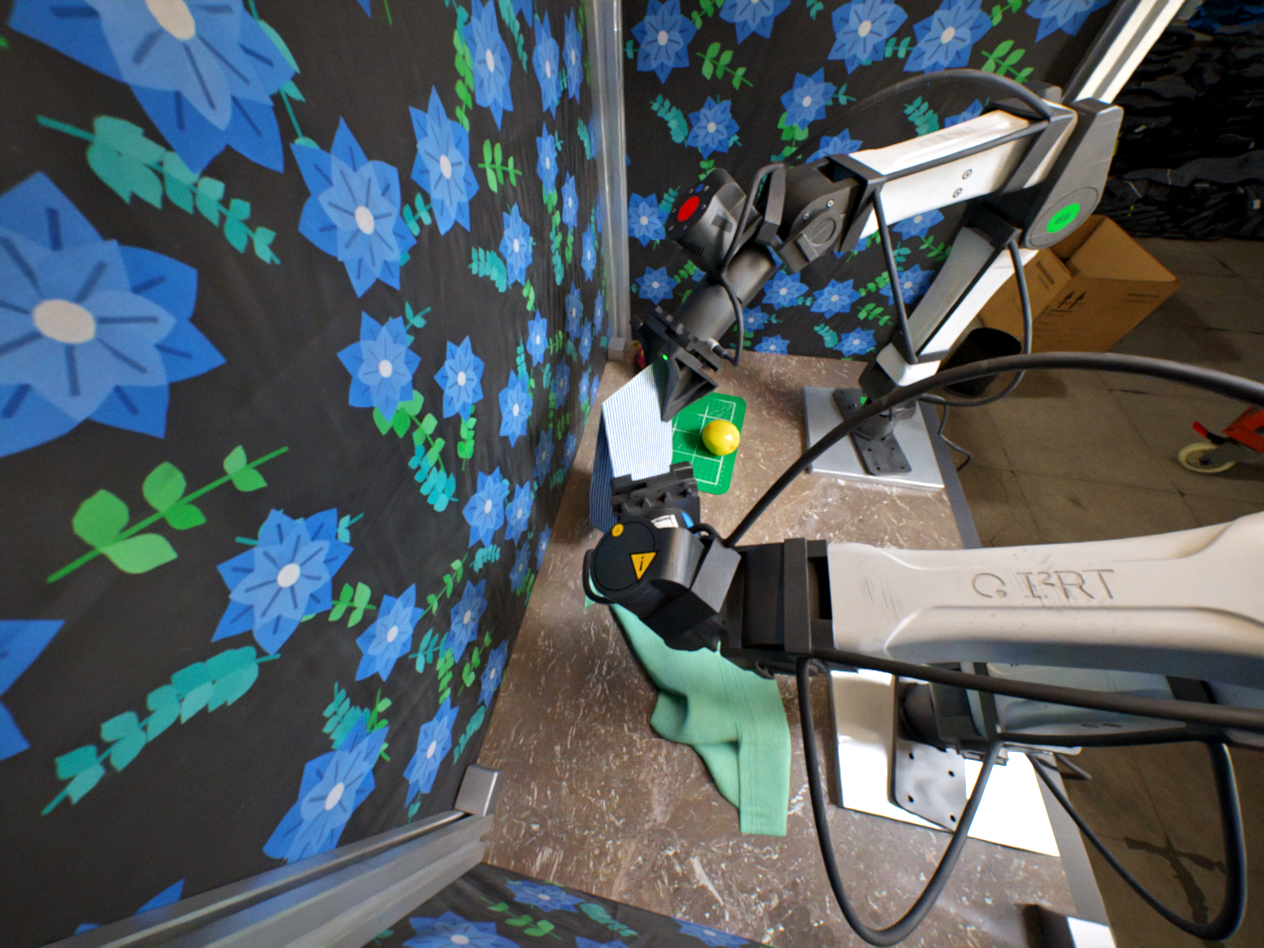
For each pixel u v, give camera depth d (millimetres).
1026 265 1838
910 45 487
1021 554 195
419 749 349
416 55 242
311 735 233
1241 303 2112
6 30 105
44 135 113
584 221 599
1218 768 201
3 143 107
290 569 206
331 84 193
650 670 511
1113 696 143
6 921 126
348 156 207
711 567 248
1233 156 2629
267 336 180
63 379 123
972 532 625
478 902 334
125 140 129
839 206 355
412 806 350
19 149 109
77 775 138
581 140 540
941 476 687
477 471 384
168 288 144
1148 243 2486
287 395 192
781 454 722
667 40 523
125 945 145
